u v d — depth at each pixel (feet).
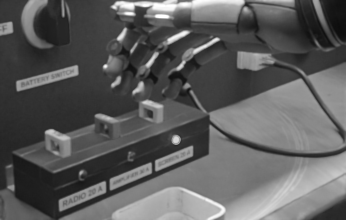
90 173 2.505
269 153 2.939
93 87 2.812
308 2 1.857
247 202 2.575
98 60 2.796
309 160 2.886
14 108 2.589
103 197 2.575
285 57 3.612
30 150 2.541
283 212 2.516
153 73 2.187
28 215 2.481
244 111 3.340
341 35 1.871
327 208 2.577
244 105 3.407
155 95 3.054
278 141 3.046
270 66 3.547
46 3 2.542
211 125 3.076
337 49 3.910
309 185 2.697
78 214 2.488
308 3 1.857
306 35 1.890
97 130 2.688
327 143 3.034
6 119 2.577
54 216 2.447
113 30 2.811
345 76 3.788
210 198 2.597
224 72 3.322
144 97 2.165
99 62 2.802
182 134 2.779
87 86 2.790
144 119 2.802
